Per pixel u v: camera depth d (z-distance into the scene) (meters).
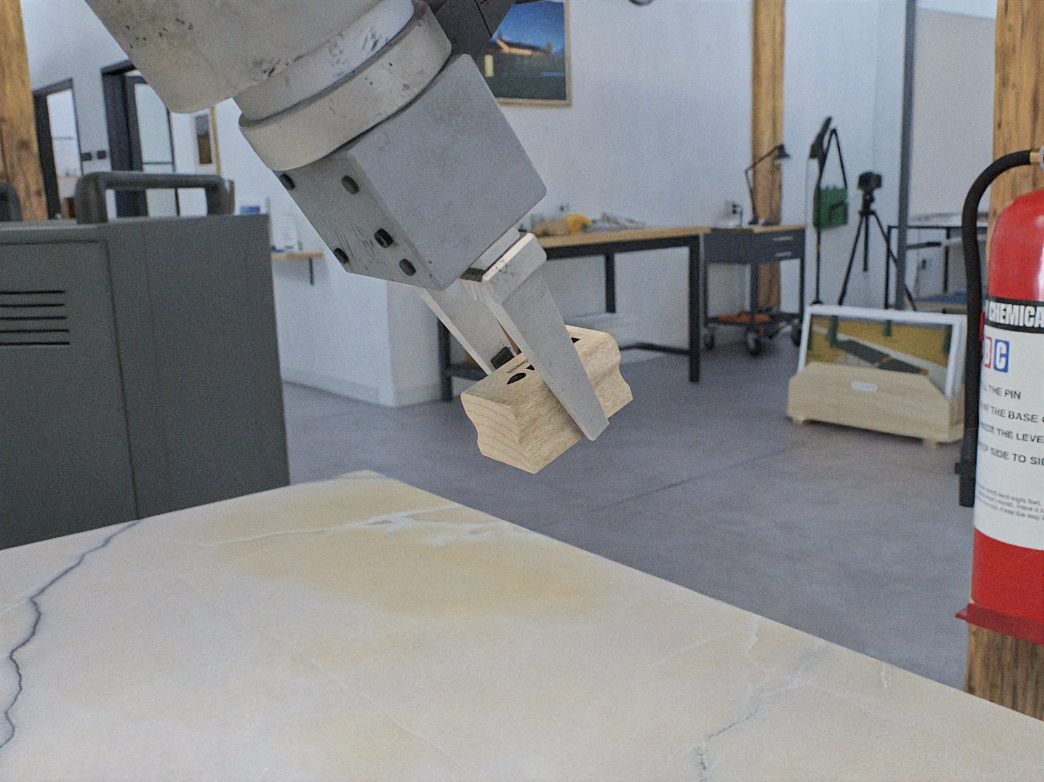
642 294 6.682
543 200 6.024
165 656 0.846
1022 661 1.093
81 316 1.727
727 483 3.923
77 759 0.694
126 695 0.781
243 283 2.249
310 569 1.032
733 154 7.101
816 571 3.015
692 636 0.850
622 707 0.738
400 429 5.002
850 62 7.871
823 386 4.721
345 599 0.952
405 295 5.477
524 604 0.927
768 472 4.051
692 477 4.019
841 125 7.900
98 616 0.932
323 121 0.295
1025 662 1.091
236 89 0.278
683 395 5.572
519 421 0.368
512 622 0.889
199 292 2.046
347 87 0.291
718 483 3.927
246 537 1.135
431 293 0.380
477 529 1.136
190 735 0.720
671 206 6.755
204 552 1.092
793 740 0.687
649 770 0.658
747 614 0.889
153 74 0.288
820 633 2.604
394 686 0.781
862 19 7.902
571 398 0.371
